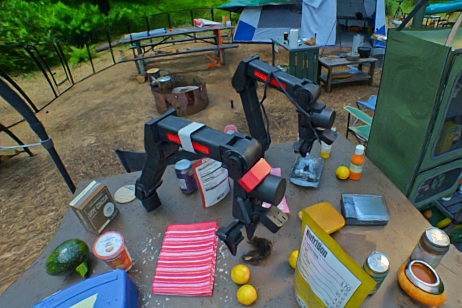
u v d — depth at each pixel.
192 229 0.791
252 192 0.528
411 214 0.800
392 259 0.669
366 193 0.903
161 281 0.644
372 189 0.917
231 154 0.502
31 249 1.847
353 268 0.395
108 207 0.829
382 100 1.064
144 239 0.781
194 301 0.609
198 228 0.793
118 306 0.515
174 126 0.578
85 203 0.739
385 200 0.867
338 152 1.119
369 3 8.120
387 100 1.032
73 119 3.784
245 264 0.701
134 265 0.698
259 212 0.556
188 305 0.599
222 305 0.600
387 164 1.092
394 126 1.004
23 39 6.683
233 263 0.705
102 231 0.802
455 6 8.624
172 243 0.752
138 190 0.812
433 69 0.764
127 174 1.061
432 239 0.582
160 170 0.729
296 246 0.741
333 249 0.432
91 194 0.773
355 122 3.024
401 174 1.019
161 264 0.690
